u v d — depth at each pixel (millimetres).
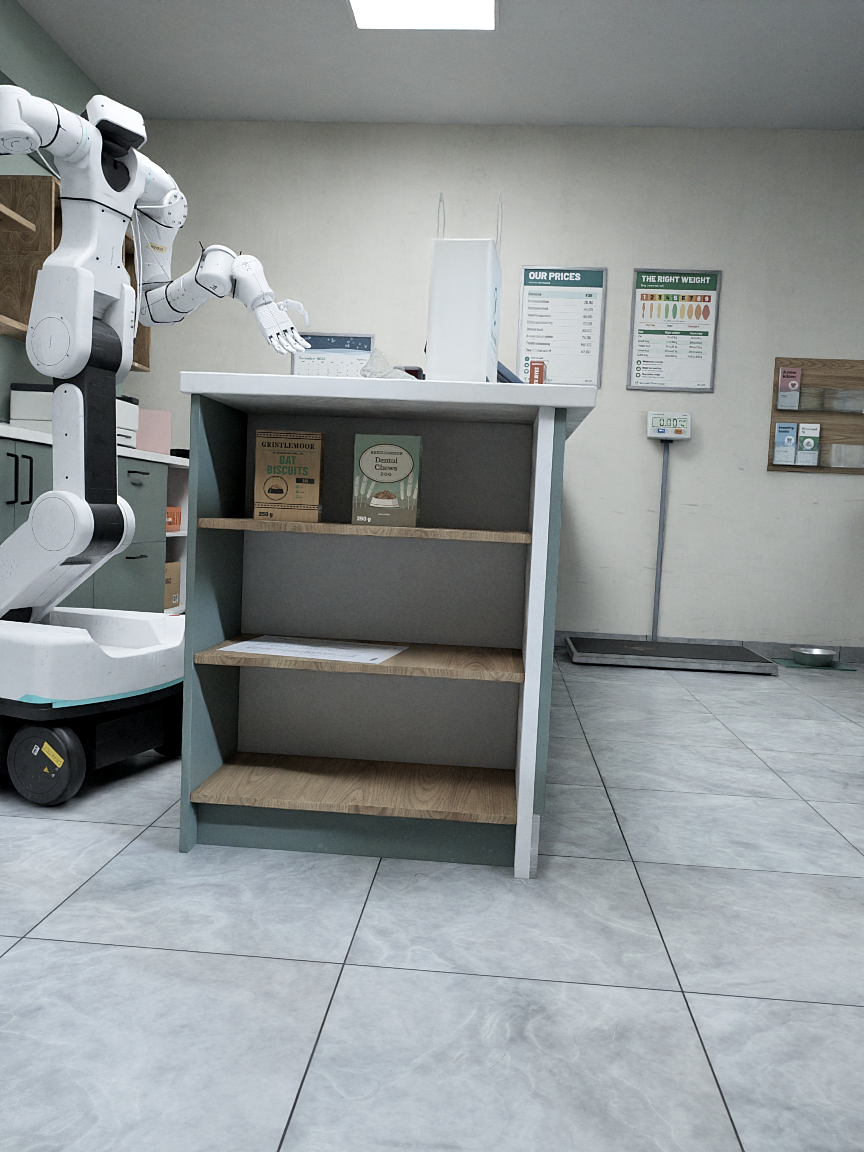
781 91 4171
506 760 2012
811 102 4265
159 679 2165
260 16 3735
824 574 4697
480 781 1908
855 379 4607
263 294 2207
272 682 2040
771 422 4653
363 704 2028
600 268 4664
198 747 1779
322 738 2040
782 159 4572
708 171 4603
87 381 2107
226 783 1815
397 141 4708
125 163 2170
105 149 2089
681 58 3917
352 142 4726
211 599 1813
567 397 1614
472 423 1967
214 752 1885
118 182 2123
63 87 4111
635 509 4746
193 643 1719
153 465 4186
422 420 1975
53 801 1956
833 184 4562
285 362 4831
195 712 1751
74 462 2111
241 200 4790
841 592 4697
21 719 2044
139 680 2098
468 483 1976
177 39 3952
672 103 4339
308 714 2039
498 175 4682
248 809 1784
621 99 4322
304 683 2035
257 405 1833
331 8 3651
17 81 3734
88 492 2121
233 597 1964
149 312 2392
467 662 1773
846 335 4607
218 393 1664
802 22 3596
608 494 4752
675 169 4614
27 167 3844
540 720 1680
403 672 1695
